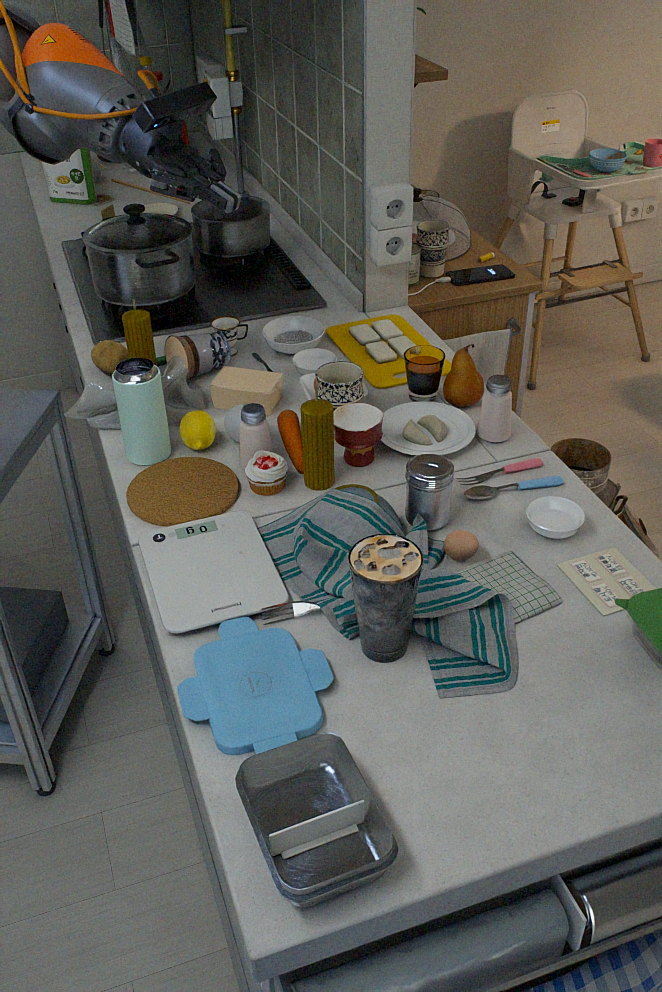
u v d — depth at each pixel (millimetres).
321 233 2139
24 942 1770
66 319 1985
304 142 2112
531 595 1244
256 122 2458
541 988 1072
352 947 922
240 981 1480
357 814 965
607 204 3306
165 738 2152
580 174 2994
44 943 1768
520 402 2428
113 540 2742
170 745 2136
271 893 922
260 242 2104
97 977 1714
